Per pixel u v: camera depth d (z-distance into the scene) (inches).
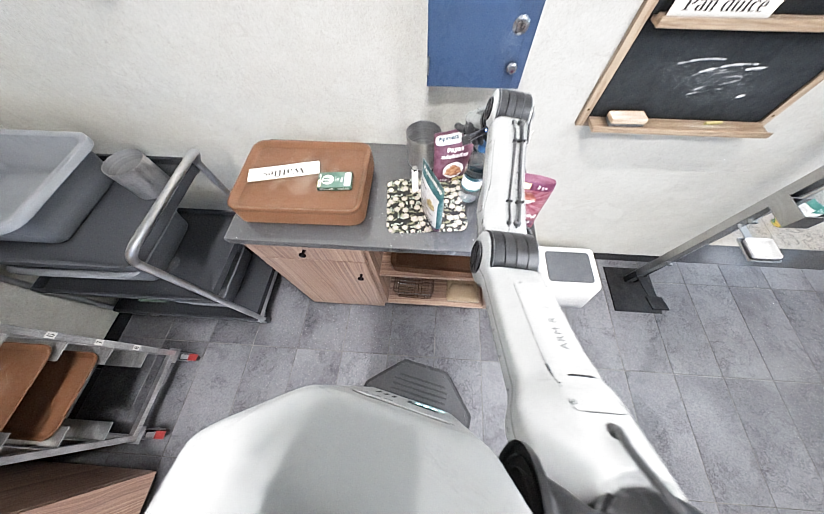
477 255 15.94
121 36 30.43
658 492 5.78
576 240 63.04
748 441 51.77
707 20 24.22
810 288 65.76
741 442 51.71
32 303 47.76
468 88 33.13
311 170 34.29
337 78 33.07
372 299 56.46
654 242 61.64
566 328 10.68
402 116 37.13
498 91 18.01
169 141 43.91
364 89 34.08
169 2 27.34
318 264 41.46
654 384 56.36
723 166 41.21
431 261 46.71
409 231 33.43
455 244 32.67
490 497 4.89
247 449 4.86
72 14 28.82
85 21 29.33
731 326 61.71
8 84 36.66
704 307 63.77
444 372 48.57
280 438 5.11
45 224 31.05
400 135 39.95
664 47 27.65
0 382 35.15
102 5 27.93
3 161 37.97
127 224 34.78
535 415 8.29
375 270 44.13
